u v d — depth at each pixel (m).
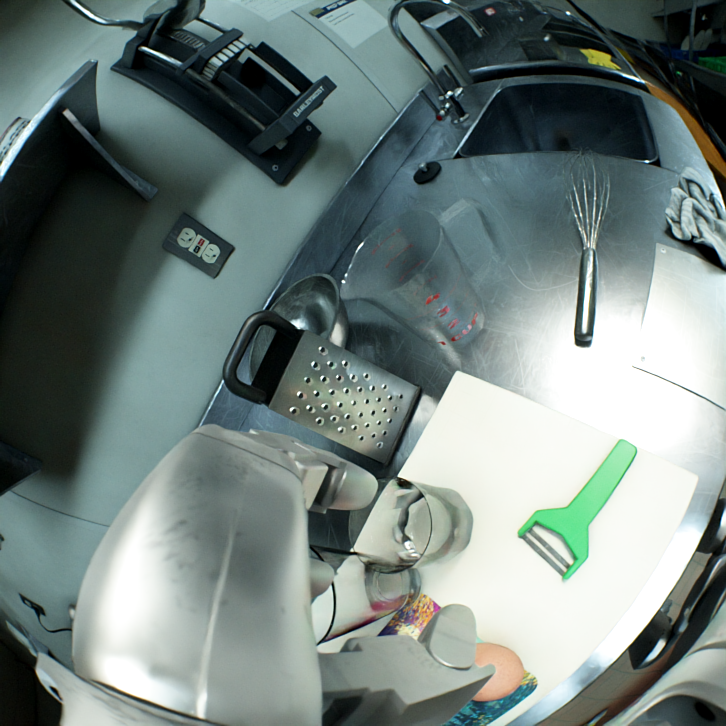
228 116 0.411
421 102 0.632
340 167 0.605
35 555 0.398
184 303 0.522
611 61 0.310
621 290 0.270
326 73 0.492
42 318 0.363
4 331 0.312
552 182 0.378
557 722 0.353
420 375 0.414
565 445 0.255
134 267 0.446
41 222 0.306
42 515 0.417
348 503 0.142
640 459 0.201
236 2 0.279
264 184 0.530
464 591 0.257
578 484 0.233
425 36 0.560
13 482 0.312
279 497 0.059
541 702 0.143
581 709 0.326
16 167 0.118
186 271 0.505
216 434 0.073
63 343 0.401
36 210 0.264
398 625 0.278
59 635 0.407
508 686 0.147
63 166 0.266
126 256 0.431
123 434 0.517
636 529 0.179
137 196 0.404
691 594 0.137
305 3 0.360
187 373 0.567
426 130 0.674
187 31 0.273
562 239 0.341
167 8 0.120
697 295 0.195
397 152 0.652
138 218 0.420
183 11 0.154
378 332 0.498
